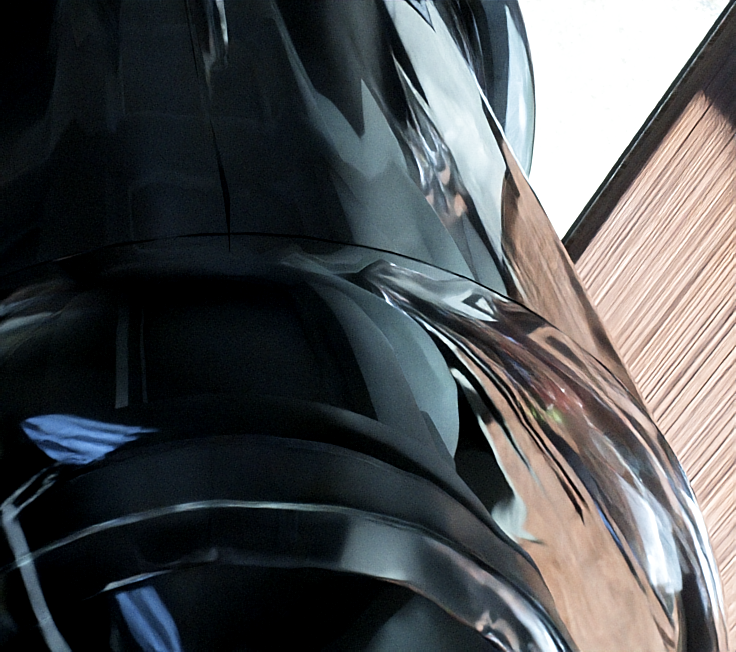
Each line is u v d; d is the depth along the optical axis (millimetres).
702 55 360
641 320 380
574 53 1184
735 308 369
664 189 369
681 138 365
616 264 379
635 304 379
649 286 377
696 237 369
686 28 1143
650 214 372
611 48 1171
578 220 391
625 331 382
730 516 382
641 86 1168
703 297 372
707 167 364
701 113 361
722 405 376
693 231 369
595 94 1185
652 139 369
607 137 1189
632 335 382
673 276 374
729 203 364
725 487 381
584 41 1178
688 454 383
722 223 365
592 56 1179
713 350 374
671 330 377
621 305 381
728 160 361
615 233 377
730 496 381
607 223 378
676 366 379
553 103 1201
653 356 381
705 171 364
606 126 1187
